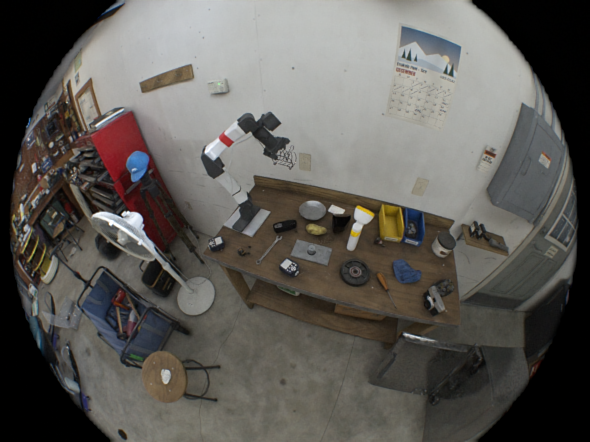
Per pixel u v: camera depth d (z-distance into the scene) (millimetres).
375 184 1039
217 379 1215
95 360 1077
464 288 1349
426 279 815
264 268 904
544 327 648
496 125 531
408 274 817
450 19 318
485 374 541
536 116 290
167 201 1605
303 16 543
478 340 1197
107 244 1840
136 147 1318
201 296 1666
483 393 452
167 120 1177
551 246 636
